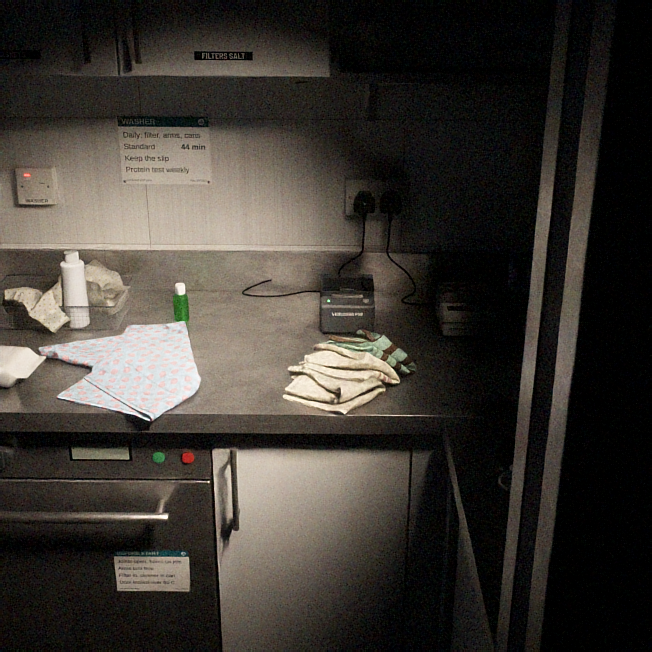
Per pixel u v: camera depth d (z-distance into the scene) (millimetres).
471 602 1597
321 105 2110
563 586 464
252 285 2266
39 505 1825
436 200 2195
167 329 2033
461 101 2105
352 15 2034
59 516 1766
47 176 2149
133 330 2031
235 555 1868
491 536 1360
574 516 448
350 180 2145
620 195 386
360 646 1957
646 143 378
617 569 462
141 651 1966
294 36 1746
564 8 438
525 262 2239
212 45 1754
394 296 2245
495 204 2198
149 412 1677
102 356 1902
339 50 2063
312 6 1725
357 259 2238
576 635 476
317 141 2142
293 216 2212
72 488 1809
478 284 2102
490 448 1591
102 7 1728
